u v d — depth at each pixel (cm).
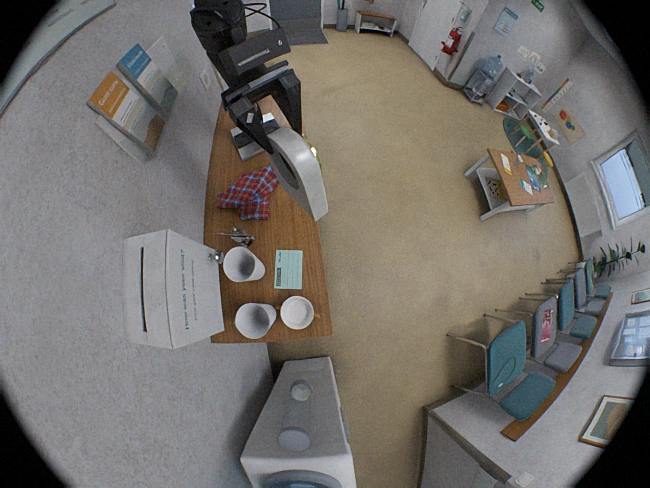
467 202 158.1
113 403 13.4
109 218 23.8
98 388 12.0
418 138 174.3
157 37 24.5
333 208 152.8
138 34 17.4
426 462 85.3
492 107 204.8
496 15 67.3
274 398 69.4
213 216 65.6
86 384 10.0
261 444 38.1
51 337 7.1
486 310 133.4
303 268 61.9
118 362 18.9
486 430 56.4
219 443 35.9
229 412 49.9
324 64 205.3
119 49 14.5
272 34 13.0
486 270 142.3
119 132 23.4
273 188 66.6
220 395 49.3
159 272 26.3
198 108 59.0
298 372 99.2
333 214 151.6
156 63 28.4
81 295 15.3
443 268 142.7
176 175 48.5
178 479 14.2
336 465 30.8
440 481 57.1
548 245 150.1
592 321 51.5
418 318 133.2
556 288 135.8
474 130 185.5
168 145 43.3
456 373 120.4
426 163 166.6
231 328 56.7
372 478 92.4
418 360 124.9
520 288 137.5
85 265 17.2
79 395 7.6
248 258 58.0
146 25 18.0
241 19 11.7
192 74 49.8
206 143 68.5
